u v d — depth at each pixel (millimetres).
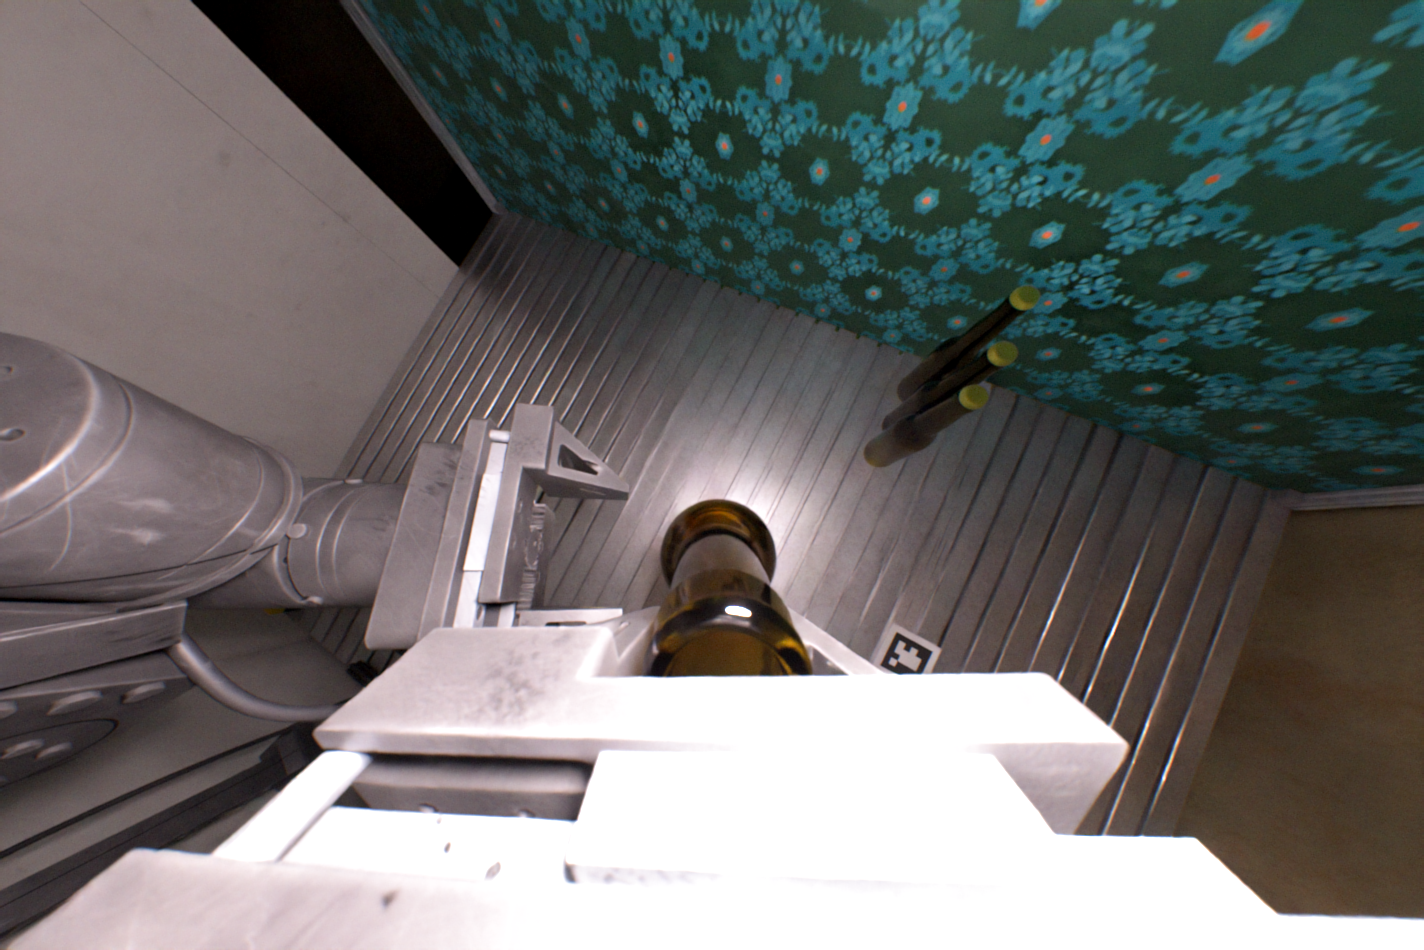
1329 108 206
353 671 608
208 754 582
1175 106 233
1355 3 177
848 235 436
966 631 498
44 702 84
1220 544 469
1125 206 290
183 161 427
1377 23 179
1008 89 263
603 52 374
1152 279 326
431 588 106
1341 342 300
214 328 514
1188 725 443
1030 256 359
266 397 603
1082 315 387
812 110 335
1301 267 271
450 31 432
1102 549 489
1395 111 197
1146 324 363
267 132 472
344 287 626
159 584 81
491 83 475
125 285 433
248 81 440
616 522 611
